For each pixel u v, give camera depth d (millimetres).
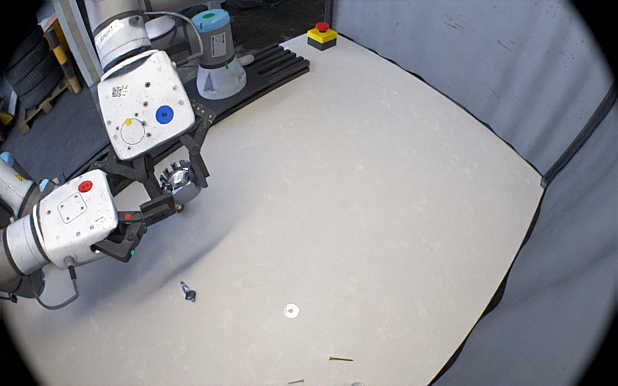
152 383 395
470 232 560
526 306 327
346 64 835
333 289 504
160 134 288
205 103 673
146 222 286
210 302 485
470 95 720
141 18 242
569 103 465
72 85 1981
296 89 766
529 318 294
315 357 442
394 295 498
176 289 493
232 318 472
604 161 323
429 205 592
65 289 465
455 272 517
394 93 771
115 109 255
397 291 501
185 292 479
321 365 435
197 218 568
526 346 257
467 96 732
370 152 659
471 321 465
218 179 616
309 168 633
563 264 320
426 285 506
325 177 622
